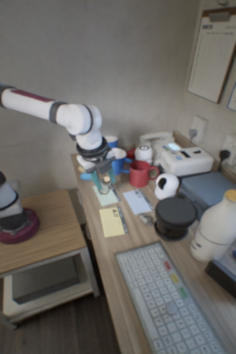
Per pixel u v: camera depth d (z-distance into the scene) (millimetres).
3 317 911
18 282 993
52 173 1108
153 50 835
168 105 1027
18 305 996
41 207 918
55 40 722
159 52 847
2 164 988
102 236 633
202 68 817
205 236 489
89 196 785
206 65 793
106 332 1017
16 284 986
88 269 886
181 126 1087
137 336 425
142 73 885
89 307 1111
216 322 442
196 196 651
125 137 1085
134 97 949
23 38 694
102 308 1106
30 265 711
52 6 660
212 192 646
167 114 1061
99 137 420
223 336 422
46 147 994
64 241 769
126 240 620
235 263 553
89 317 1072
